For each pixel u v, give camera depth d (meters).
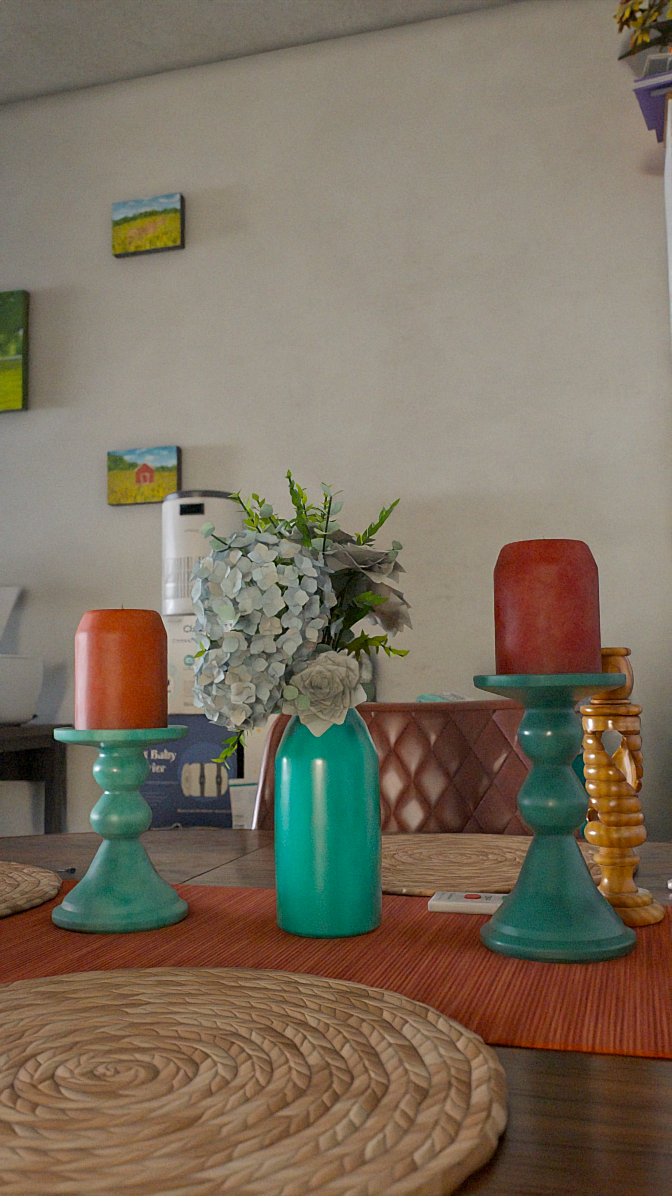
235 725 0.692
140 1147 0.396
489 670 2.177
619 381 2.149
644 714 2.082
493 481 2.207
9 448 2.556
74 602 2.469
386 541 2.263
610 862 0.785
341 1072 0.468
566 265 2.200
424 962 0.679
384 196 2.330
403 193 2.318
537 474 2.181
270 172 2.415
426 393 2.265
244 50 2.435
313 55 2.409
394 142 2.334
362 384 2.309
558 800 0.705
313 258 2.367
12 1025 0.542
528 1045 0.519
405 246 2.306
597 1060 0.500
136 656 0.808
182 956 0.704
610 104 2.202
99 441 2.486
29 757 2.403
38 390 2.546
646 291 2.149
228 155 2.450
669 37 2.068
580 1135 0.417
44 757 2.387
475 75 2.292
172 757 2.125
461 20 2.312
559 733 0.711
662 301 2.138
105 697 0.802
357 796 0.756
